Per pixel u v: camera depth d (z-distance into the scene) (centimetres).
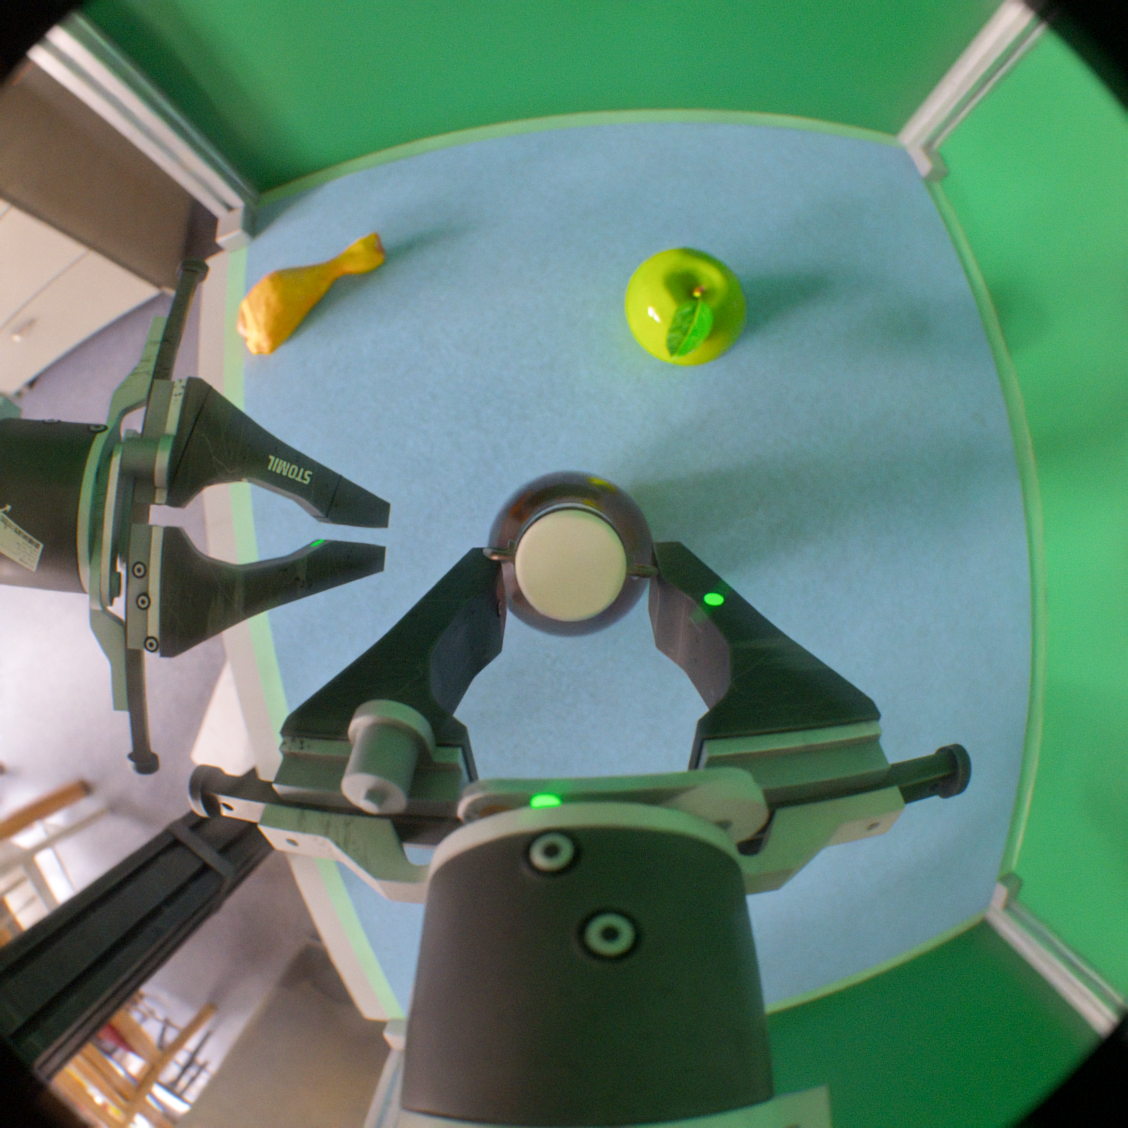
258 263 36.6
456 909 6.6
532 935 5.8
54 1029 7.9
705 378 35.9
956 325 34.9
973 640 35.8
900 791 9.4
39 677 114.8
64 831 93.1
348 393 36.7
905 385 35.4
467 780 10.8
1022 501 35.2
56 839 88.3
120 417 13.6
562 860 6.6
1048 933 25.6
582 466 36.4
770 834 8.9
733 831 8.1
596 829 7.1
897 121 31.8
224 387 37.4
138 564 13.8
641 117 35.5
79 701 114.2
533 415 36.4
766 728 10.3
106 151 63.3
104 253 75.2
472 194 35.9
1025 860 34.5
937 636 35.9
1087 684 29.3
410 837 10.0
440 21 22.1
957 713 36.1
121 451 12.2
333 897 38.6
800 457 35.9
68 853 117.7
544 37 25.5
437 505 36.8
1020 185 23.5
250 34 17.3
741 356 35.8
